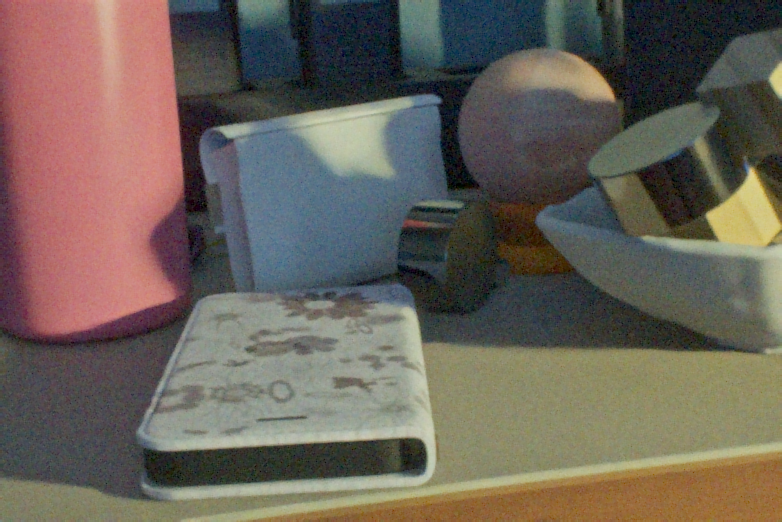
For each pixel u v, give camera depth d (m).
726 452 0.353
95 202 0.466
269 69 0.887
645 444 0.359
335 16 0.741
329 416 0.344
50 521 0.331
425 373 0.427
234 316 0.443
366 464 0.338
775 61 0.381
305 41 0.743
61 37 0.452
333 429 0.335
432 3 0.900
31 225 0.468
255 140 0.502
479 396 0.403
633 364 0.426
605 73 0.753
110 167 0.466
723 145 0.376
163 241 0.485
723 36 0.600
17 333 0.484
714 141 0.374
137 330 0.484
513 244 0.550
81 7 0.452
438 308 0.494
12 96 0.458
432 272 0.479
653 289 0.403
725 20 0.600
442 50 0.908
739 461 0.353
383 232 0.538
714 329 0.423
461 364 0.434
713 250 0.379
